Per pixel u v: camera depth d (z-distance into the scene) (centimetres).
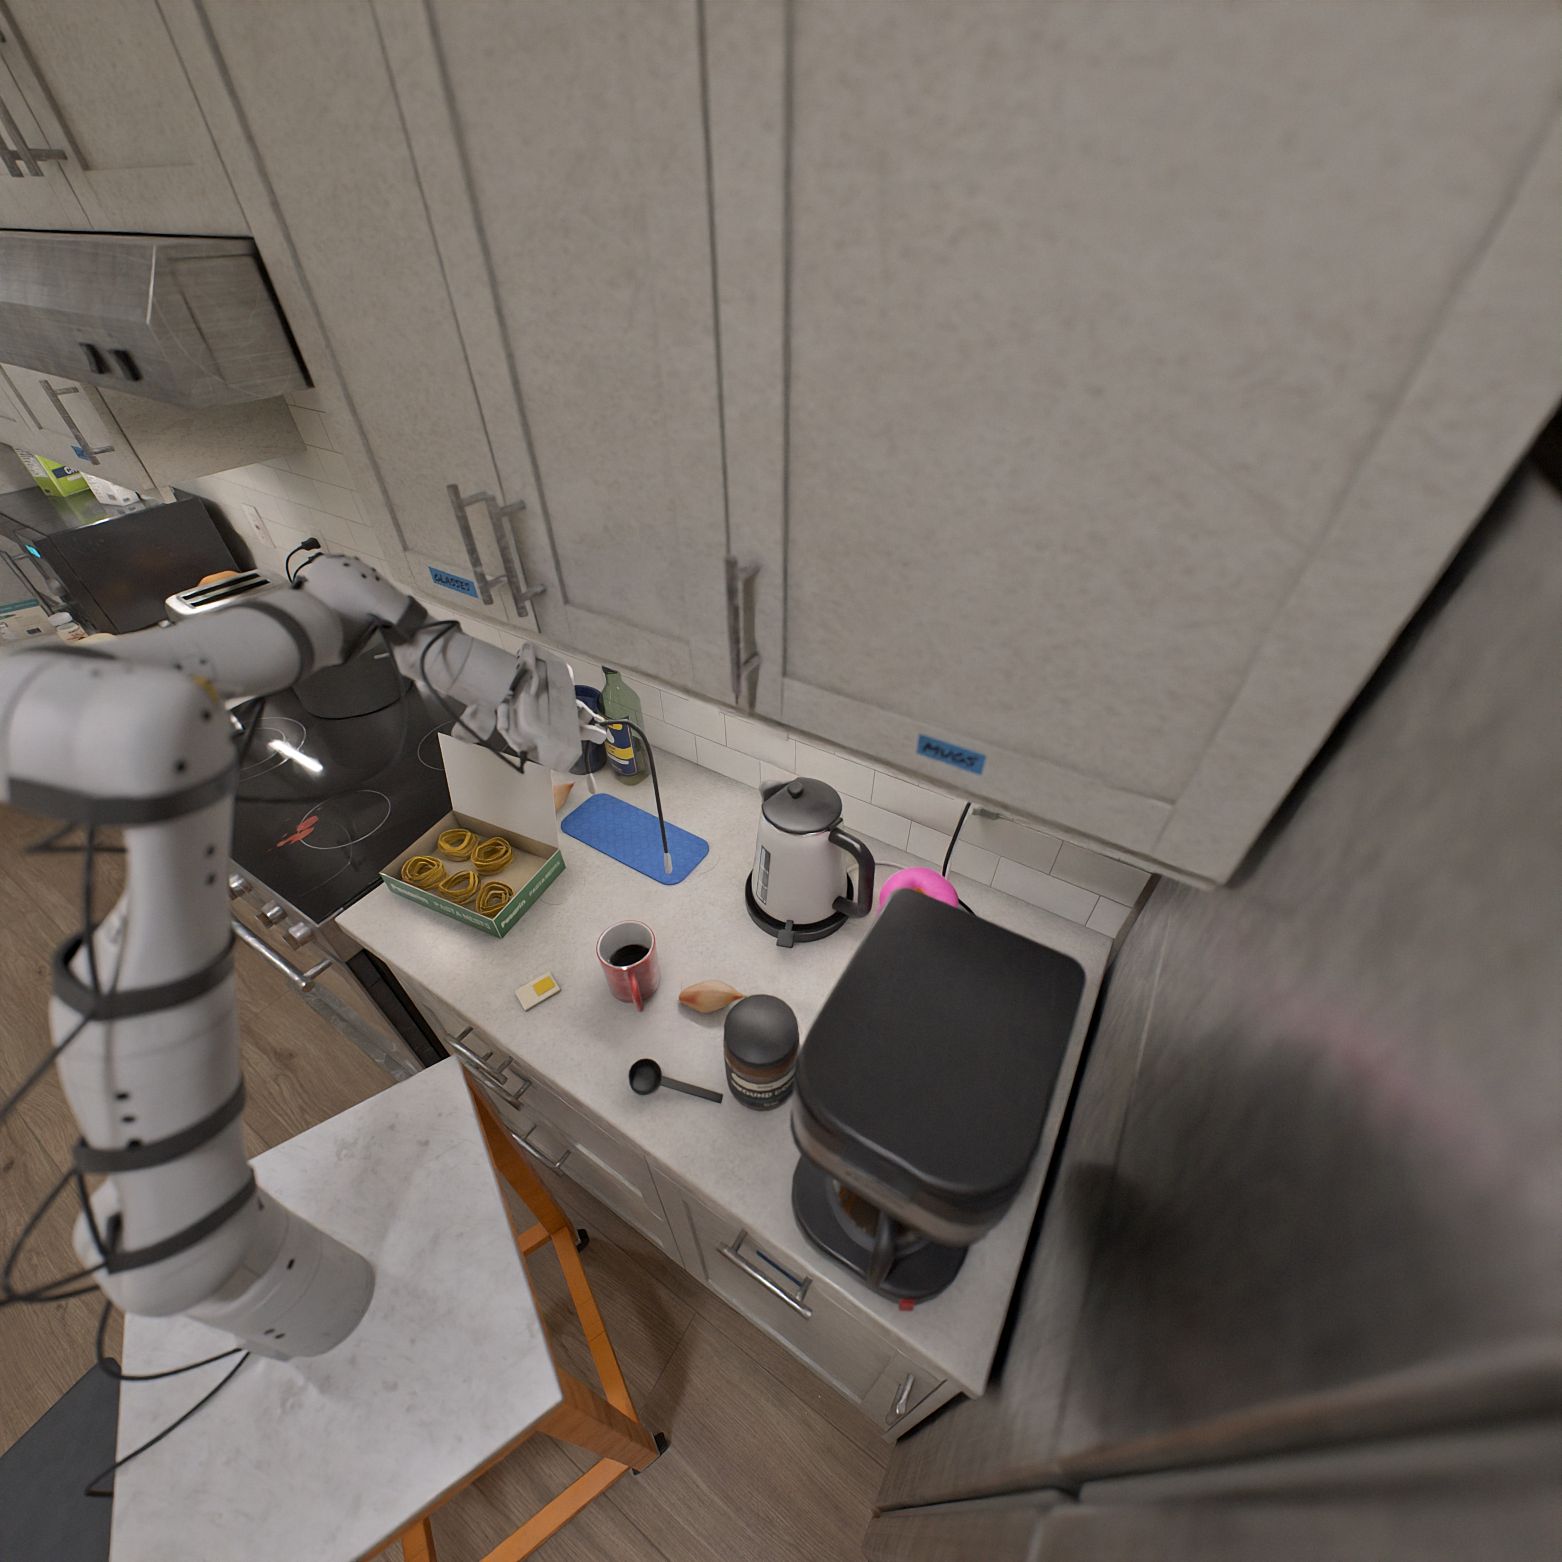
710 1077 88.2
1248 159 31.9
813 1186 74.8
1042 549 47.0
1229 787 48.8
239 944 212.9
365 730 145.1
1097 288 37.5
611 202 49.3
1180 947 63.2
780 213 43.1
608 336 55.8
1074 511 44.6
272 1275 58.8
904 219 40.4
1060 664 51.2
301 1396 66.9
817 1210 73.1
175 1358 69.1
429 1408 66.2
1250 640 43.4
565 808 127.2
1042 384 41.4
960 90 35.8
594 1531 118.9
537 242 54.4
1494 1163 18.2
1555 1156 16.5
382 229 62.1
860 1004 59.3
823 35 37.5
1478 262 29.5
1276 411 36.4
